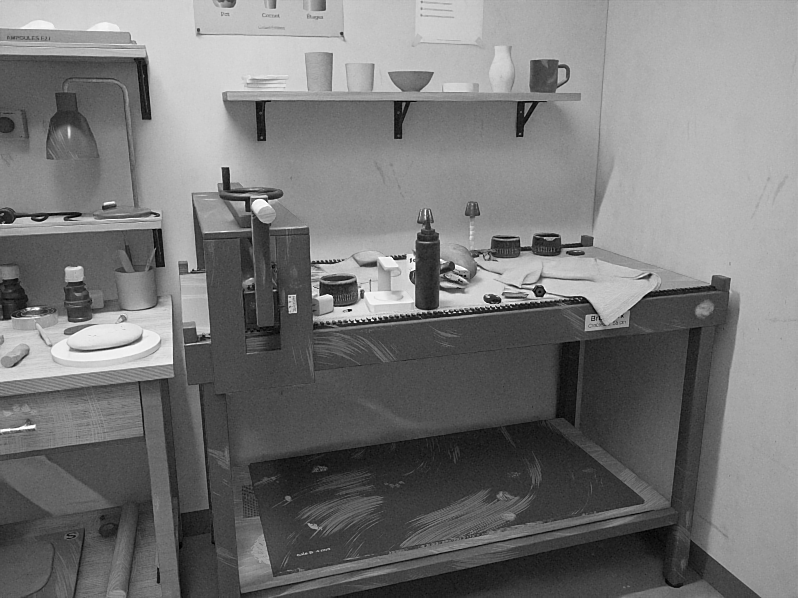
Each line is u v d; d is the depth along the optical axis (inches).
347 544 67.17
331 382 86.72
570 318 63.50
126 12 70.09
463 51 81.71
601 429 95.00
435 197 85.03
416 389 90.65
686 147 74.93
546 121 87.13
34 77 69.00
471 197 86.49
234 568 59.30
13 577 65.99
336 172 80.55
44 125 70.28
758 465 68.91
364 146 80.82
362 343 57.78
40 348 60.36
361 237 83.37
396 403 90.24
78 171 72.24
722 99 69.53
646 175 81.64
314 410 86.93
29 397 55.05
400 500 74.74
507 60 78.77
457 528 69.74
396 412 90.56
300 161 78.98
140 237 75.68
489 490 76.70
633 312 65.51
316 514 72.15
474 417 94.42
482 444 87.25
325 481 78.56
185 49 72.56
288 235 53.16
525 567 79.90
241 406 83.87
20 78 68.66
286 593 61.86
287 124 77.56
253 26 73.99
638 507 73.99
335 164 80.29
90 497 80.89
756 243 66.90
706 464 75.95
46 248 73.07
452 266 65.97
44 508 79.57
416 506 73.61
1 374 54.43
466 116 83.75
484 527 69.90
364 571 64.76
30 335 63.85
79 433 56.92
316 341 56.49
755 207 66.67
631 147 83.88
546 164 88.57
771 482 67.52
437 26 80.02
